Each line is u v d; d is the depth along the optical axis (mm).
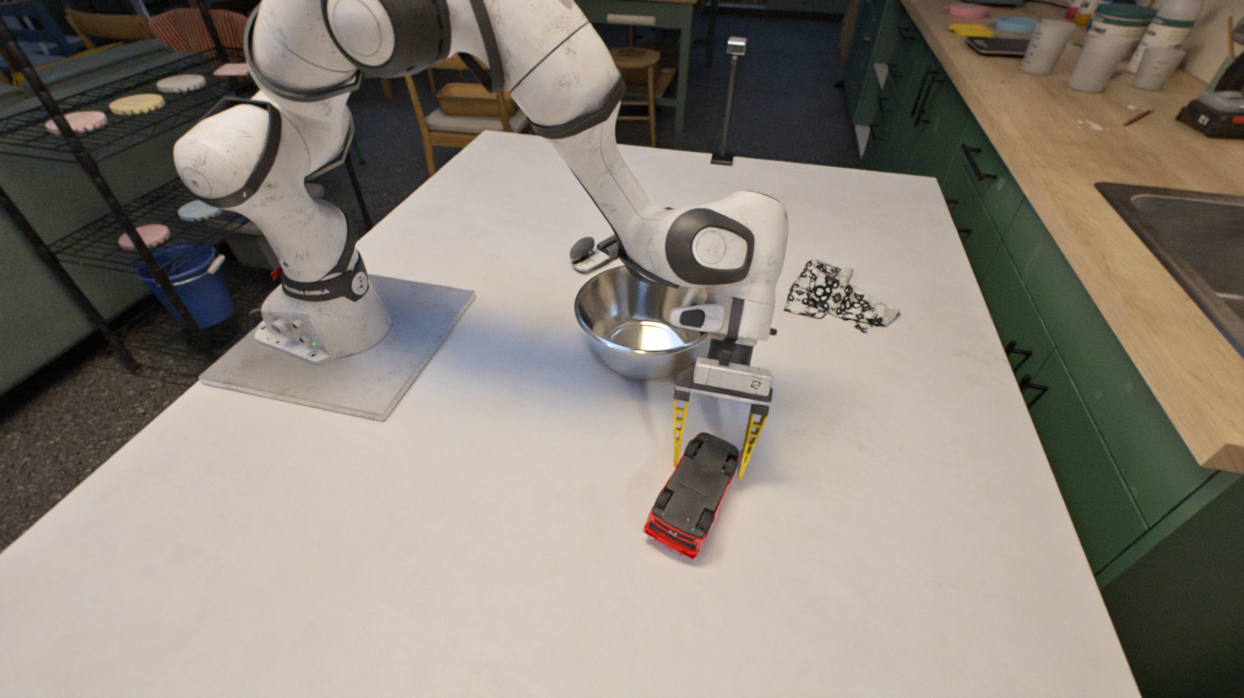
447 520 729
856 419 865
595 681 590
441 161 3241
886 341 1003
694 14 3250
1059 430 923
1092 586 671
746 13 6095
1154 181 1041
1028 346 1058
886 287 1127
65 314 1772
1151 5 1727
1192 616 767
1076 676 598
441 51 547
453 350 975
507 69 559
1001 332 1169
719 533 719
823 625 635
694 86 4302
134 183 1911
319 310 884
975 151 1432
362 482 772
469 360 957
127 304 1953
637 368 878
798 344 995
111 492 756
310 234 808
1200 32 1549
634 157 1589
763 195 681
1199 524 659
